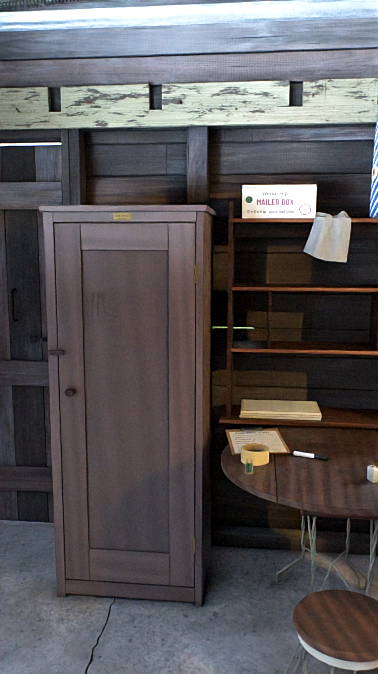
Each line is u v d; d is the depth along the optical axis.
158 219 2.291
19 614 2.473
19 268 3.047
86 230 2.328
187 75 2.689
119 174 2.891
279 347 2.654
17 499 3.254
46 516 3.248
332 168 2.776
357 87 2.593
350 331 2.884
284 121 2.648
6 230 3.023
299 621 1.696
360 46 2.589
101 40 2.707
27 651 2.250
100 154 2.884
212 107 2.673
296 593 2.626
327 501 1.873
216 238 2.886
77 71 2.740
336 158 2.768
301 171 2.794
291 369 2.945
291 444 2.401
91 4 2.685
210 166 2.835
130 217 2.301
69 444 2.476
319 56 2.614
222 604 2.545
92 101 2.727
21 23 2.157
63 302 2.384
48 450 3.186
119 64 2.715
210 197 2.858
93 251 2.346
